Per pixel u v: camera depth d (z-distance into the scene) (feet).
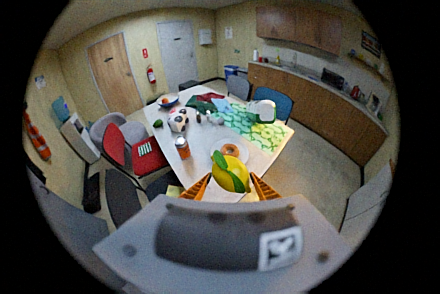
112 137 2.420
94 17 1.848
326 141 4.484
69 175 2.111
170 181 2.492
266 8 3.908
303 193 2.907
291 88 5.220
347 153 3.290
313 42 3.247
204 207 0.227
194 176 1.630
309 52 4.293
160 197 0.257
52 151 1.392
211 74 11.820
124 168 3.931
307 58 4.631
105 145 1.910
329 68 3.690
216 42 9.924
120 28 4.213
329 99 3.537
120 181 1.536
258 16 4.685
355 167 2.572
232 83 4.743
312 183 3.076
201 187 0.431
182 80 10.077
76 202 1.744
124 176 1.757
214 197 1.364
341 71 3.052
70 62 2.628
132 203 1.442
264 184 0.416
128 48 5.553
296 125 5.790
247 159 1.715
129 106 7.900
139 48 6.115
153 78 7.749
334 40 2.144
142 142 3.561
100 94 5.658
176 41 7.624
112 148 2.180
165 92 9.582
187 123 2.637
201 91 4.037
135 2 2.894
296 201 0.187
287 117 3.084
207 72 11.360
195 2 5.306
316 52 3.900
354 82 2.510
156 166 2.862
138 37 5.553
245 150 1.877
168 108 3.275
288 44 5.134
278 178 3.634
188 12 6.457
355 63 1.934
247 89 4.034
